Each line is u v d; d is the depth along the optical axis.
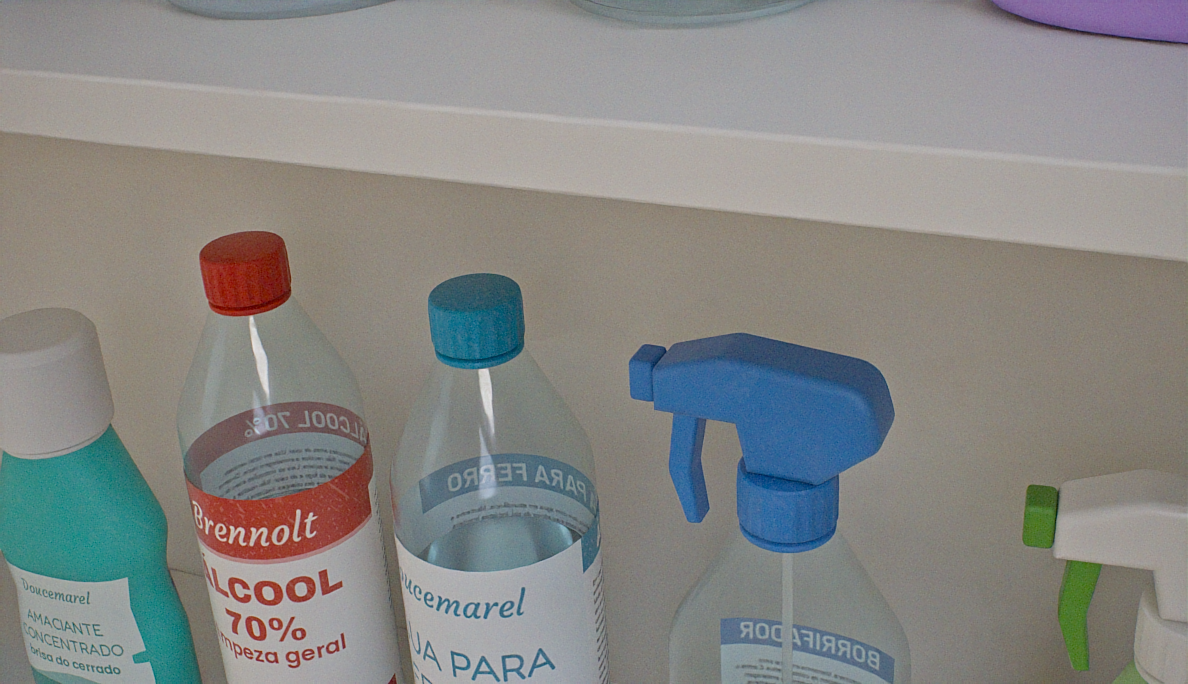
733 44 0.359
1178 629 0.446
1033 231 0.282
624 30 0.378
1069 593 0.460
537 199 0.629
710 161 0.306
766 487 0.475
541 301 0.651
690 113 0.313
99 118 0.376
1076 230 0.279
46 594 0.665
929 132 0.292
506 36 0.380
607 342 0.645
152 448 0.808
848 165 0.293
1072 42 0.342
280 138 0.353
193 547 0.829
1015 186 0.280
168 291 0.750
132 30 0.412
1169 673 0.450
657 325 0.630
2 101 0.389
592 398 0.662
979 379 0.575
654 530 0.679
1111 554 0.443
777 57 0.347
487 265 0.655
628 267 0.624
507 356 0.523
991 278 0.555
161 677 0.681
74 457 0.637
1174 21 0.329
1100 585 0.591
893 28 0.363
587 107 0.321
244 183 0.697
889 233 0.565
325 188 0.677
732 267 0.602
